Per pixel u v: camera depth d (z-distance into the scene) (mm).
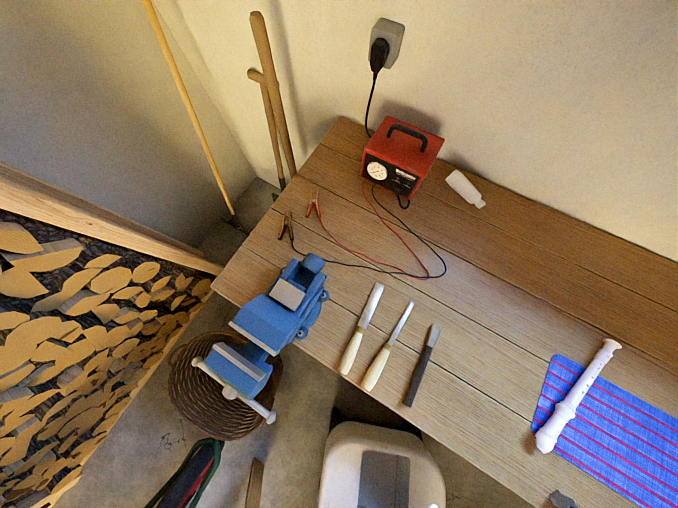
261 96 871
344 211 623
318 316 536
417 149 531
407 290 551
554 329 517
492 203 622
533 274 558
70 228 594
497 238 589
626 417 461
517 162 563
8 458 763
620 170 464
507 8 360
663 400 470
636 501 420
